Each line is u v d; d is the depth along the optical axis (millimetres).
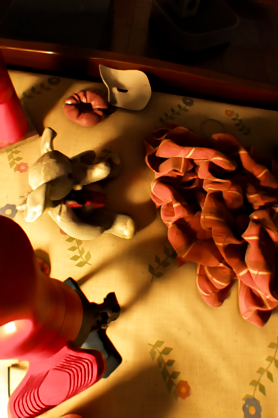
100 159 743
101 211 633
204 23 1553
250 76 1780
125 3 1957
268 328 606
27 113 759
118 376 521
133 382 520
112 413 495
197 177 698
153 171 750
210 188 658
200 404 524
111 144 771
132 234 619
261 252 581
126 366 531
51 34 1234
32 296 168
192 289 620
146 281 612
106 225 616
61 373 258
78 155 666
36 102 800
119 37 1766
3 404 476
